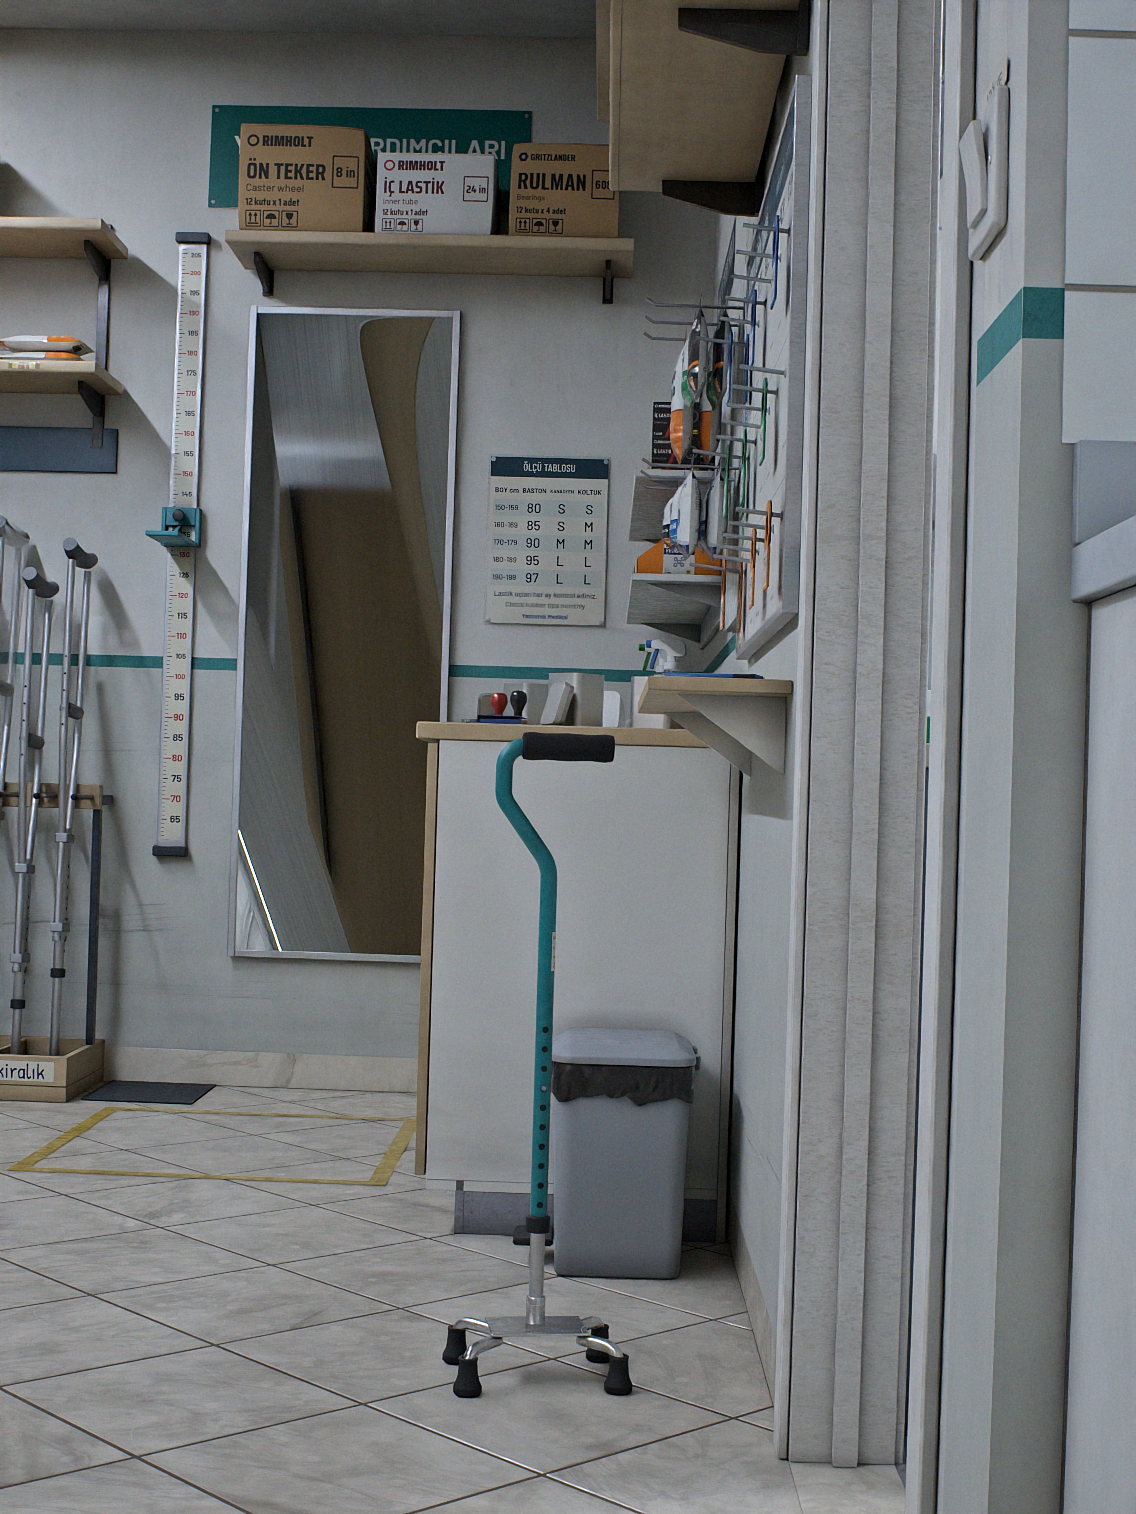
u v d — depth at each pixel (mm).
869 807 2226
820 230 2258
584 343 4877
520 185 4627
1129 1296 990
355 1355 2597
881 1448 2224
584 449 4872
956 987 1285
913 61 2253
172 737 4865
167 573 4873
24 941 4644
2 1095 4521
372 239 4617
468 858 3342
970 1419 1184
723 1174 3324
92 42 4919
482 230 4637
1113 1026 1042
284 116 4900
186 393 4880
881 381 2235
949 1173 1287
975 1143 1201
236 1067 4862
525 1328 2513
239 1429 2280
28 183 4916
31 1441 2210
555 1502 2079
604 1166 3051
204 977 4868
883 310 2236
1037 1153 1127
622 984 3333
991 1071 1160
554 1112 3076
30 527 4899
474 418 4879
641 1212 3051
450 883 3342
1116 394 1133
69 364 4618
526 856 3340
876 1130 2231
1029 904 1129
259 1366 2533
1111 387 1133
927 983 1321
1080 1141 1104
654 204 4879
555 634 4865
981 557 1242
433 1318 2796
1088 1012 1096
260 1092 4779
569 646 4863
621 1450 2255
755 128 2959
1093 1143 1075
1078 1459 1079
